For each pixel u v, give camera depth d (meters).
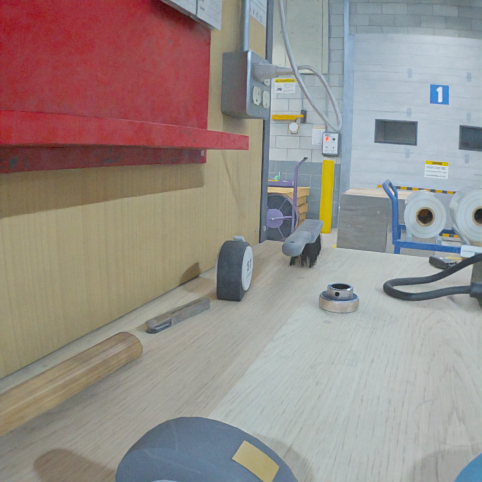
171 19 0.462
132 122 0.312
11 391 0.231
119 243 0.434
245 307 0.500
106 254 0.415
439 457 0.225
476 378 0.321
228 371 0.344
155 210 0.494
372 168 6.025
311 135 6.356
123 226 0.438
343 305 0.483
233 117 0.680
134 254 0.462
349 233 3.798
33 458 0.209
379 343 0.402
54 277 0.346
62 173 0.344
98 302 0.408
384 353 0.380
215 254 0.670
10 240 0.295
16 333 0.305
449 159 5.567
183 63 0.504
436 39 5.305
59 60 0.313
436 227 1.802
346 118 6.017
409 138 13.515
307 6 5.956
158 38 0.445
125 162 0.423
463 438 0.241
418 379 0.327
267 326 0.444
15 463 0.201
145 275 0.487
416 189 5.688
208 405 0.292
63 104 0.327
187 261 0.583
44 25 0.288
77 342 0.377
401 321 0.459
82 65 0.340
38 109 0.302
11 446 0.215
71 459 0.216
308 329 0.438
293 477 0.133
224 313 0.478
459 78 5.293
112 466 0.215
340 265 0.709
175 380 0.325
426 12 5.333
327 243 5.273
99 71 0.363
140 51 0.418
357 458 0.232
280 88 6.400
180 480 0.124
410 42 5.458
